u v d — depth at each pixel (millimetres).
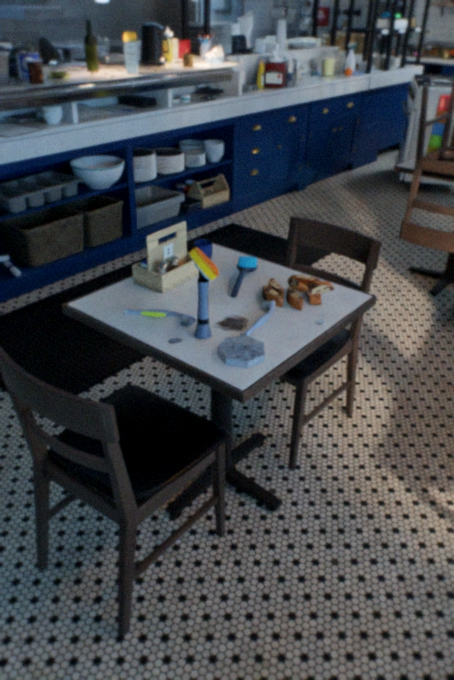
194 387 2681
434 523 2019
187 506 2060
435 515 2050
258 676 1553
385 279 3752
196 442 1672
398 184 5662
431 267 3936
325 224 2261
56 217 3765
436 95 4992
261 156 4736
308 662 1589
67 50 6228
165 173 4103
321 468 2241
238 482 2096
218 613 1708
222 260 2078
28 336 3028
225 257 2102
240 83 4233
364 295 1861
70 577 1801
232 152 4454
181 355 1529
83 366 2799
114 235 3851
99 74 3478
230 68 4061
